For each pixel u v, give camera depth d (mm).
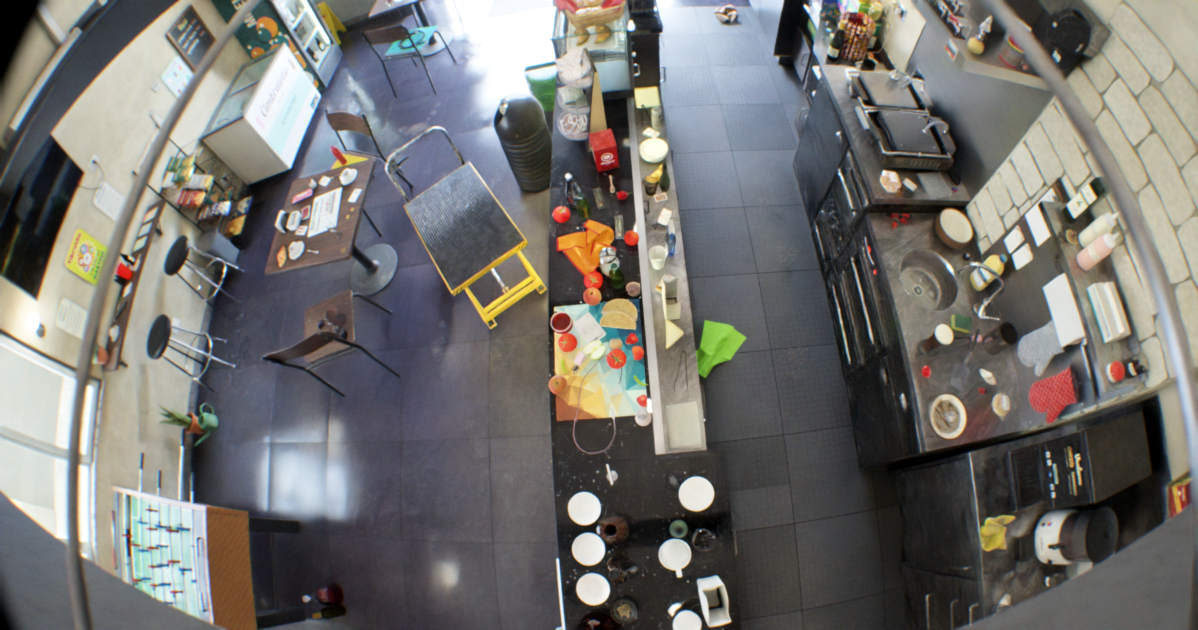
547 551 2455
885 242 2021
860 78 2092
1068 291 1217
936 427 1736
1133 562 161
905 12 2072
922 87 2035
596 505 1640
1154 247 73
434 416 2710
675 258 2493
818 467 2565
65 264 1335
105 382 1756
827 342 2799
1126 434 1140
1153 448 1125
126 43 642
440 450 2643
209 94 2643
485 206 2422
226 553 1713
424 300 2960
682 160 3255
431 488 2570
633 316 1846
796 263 2972
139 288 2140
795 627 2278
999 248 1791
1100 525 1178
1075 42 918
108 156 1614
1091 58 961
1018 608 184
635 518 1633
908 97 2017
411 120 3534
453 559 2436
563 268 1953
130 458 1921
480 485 2576
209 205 2873
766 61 3624
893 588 2313
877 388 2163
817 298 2892
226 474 2573
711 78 3545
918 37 2034
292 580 2349
